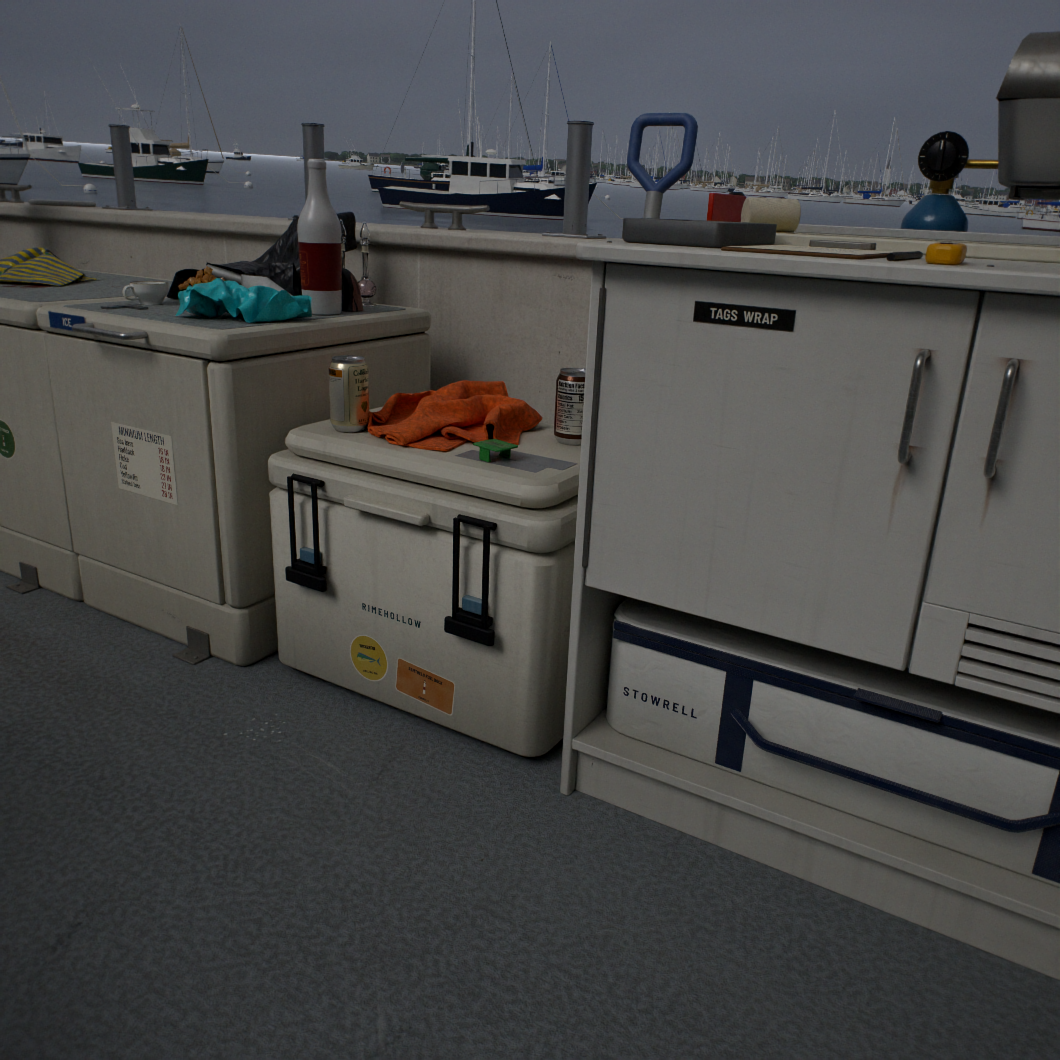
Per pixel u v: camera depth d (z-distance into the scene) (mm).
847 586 1061
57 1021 963
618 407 1154
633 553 1200
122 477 1724
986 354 922
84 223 2655
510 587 1346
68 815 1278
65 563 1911
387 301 2153
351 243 2050
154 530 1717
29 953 1046
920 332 949
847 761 1172
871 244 1135
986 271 875
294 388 1650
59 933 1076
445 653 1450
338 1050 944
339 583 1535
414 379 1945
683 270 1063
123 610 1844
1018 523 948
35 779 1353
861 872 1170
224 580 1650
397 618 1484
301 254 1729
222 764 1408
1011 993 1052
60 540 1897
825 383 1013
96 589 1875
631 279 1099
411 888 1171
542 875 1204
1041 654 972
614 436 1168
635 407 1142
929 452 975
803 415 1035
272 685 1641
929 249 924
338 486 1475
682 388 1102
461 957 1067
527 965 1060
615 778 1338
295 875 1185
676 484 1141
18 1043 936
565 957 1074
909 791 1096
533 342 1976
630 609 1328
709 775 1264
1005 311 903
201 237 2420
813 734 1186
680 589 1177
